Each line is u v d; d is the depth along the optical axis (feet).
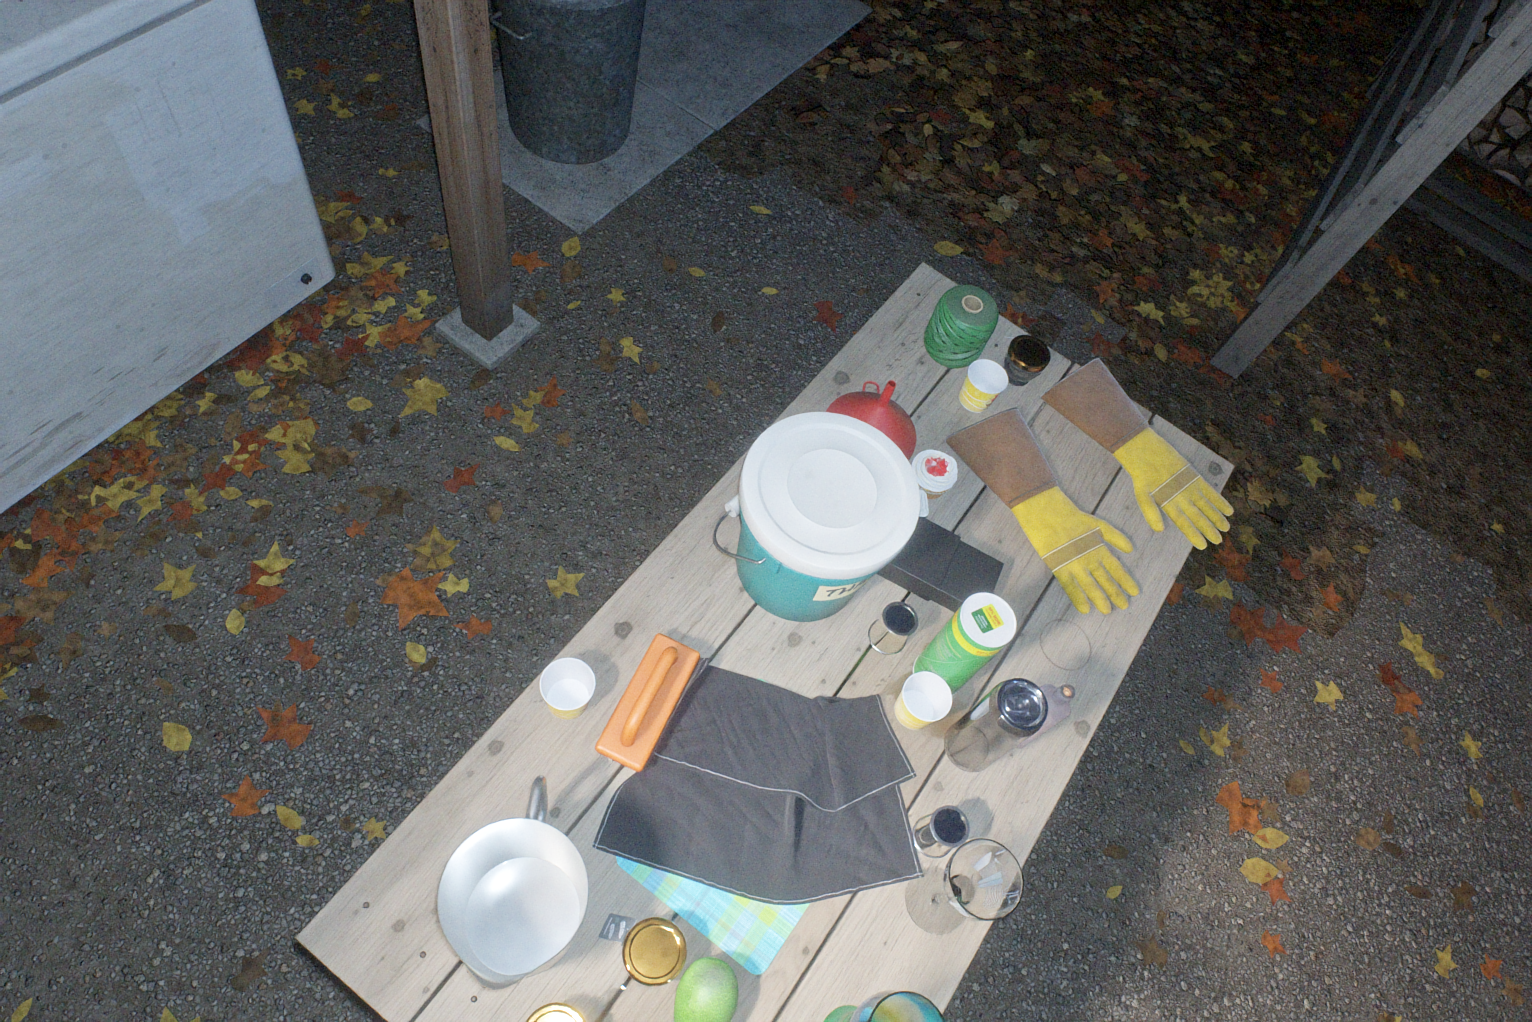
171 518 6.510
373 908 3.261
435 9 5.168
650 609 3.957
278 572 6.456
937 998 3.428
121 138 5.357
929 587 4.097
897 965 3.460
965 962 3.503
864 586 4.177
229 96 5.776
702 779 3.651
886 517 3.597
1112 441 4.725
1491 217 10.748
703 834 3.555
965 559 4.188
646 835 3.519
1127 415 4.807
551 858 3.366
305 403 7.095
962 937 3.544
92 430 6.421
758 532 3.496
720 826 3.579
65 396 6.077
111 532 6.387
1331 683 7.449
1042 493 4.500
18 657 5.918
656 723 3.594
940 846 3.562
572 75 7.814
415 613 6.493
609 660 3.824
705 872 3.492
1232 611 7.622
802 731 3.781
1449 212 10.579
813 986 3.379
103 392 6.311
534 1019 3.013
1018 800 3.833
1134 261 9.411
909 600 4.182
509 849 3.287
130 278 5.963
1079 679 4.138
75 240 5.495
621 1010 3.242
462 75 5.493
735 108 9.436
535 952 3.276
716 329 8.100
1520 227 10.697
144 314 6.216
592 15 7.362
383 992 3.147
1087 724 4.043
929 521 4.226
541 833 3.116
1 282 5.267
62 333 5.787
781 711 3.827
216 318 6.756
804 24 10.283
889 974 3.440
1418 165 6.764
